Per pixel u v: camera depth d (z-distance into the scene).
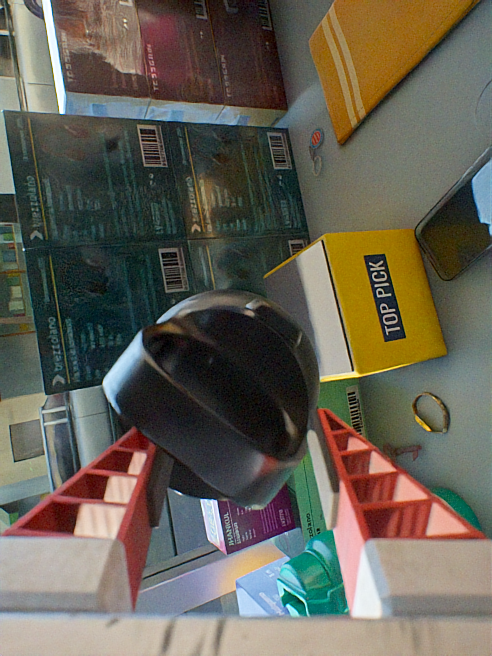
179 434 0.090
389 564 0.066
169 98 0.643
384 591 0.062
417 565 0.066
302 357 0.166
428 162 0.492
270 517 0.601
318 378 0.173
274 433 0.119
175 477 0.128
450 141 0.464
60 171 0.576
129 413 0.093
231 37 0.699
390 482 0.092
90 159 0.594
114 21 0.621
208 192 0.659
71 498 0.084
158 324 0.118
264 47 0.723
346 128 0.598
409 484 0.090
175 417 0.091
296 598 0.442
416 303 0.496
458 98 0.449
